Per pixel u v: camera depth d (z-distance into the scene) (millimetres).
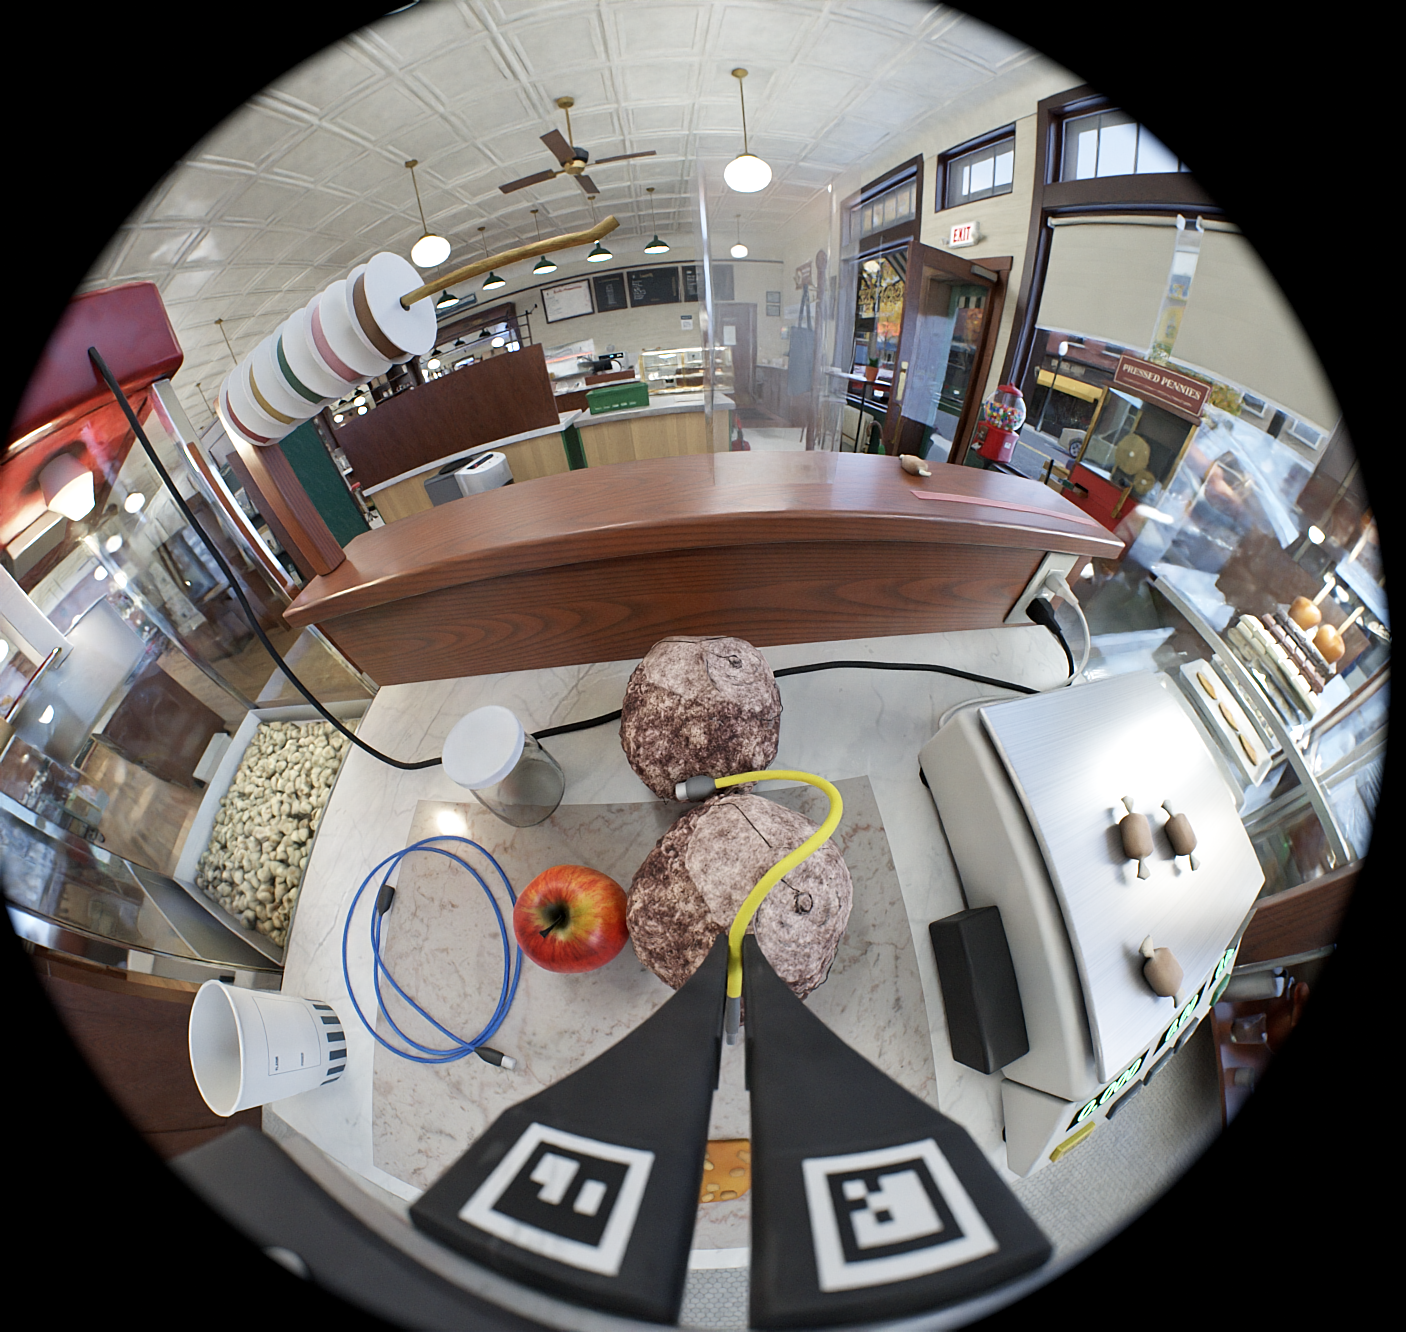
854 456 294
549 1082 126
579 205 2139
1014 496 244
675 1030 52
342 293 93
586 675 349
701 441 1701
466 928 195
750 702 205
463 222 1776
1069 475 959
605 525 214
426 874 220
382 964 164
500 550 216
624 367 5032
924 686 302
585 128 839
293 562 1978
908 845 212
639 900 151
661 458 306
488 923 198
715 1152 92
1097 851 101
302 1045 82
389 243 1522
